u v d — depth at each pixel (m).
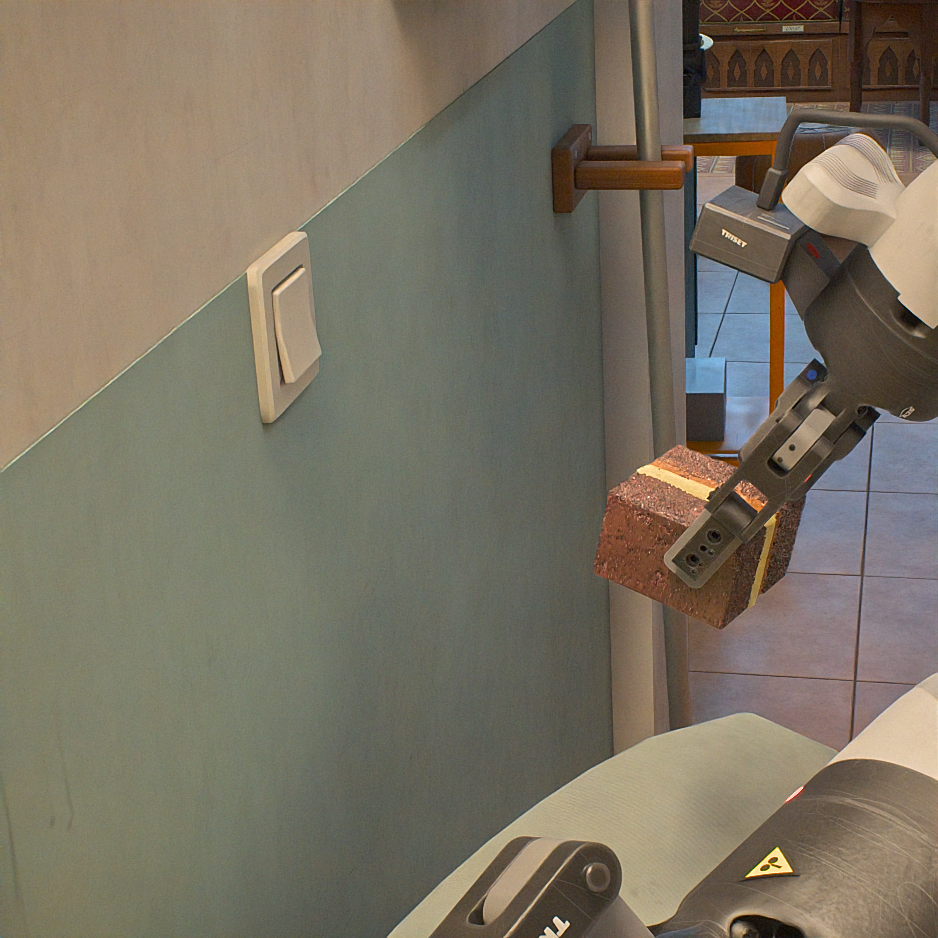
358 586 1.132
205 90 0.863
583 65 1.849
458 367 1.370
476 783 1.478
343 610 1.103
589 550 1.988
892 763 0.366
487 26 1.431
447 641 1.365
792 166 5.485
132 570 0.795
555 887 0.322
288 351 0.954
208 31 0.864
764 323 4.809
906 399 0.774
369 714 1.166
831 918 0.337
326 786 1.082
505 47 1.497
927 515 3.596
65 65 0.720
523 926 0.318
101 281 0.758
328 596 1.073
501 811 1.578
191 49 0.844
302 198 1.006
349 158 1.089
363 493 1.136
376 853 1.193
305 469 1.023
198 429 0.865
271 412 0.948
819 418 0.777
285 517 0.992
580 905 0.324
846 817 0.356
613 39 1.904
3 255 0.675
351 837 1.136
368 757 1.167
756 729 1.111
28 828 0.708
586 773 1.076
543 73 1.649
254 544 0.946
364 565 1.144
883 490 3.724
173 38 0.824
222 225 0.890
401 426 1.218
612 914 0.335
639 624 2.144
